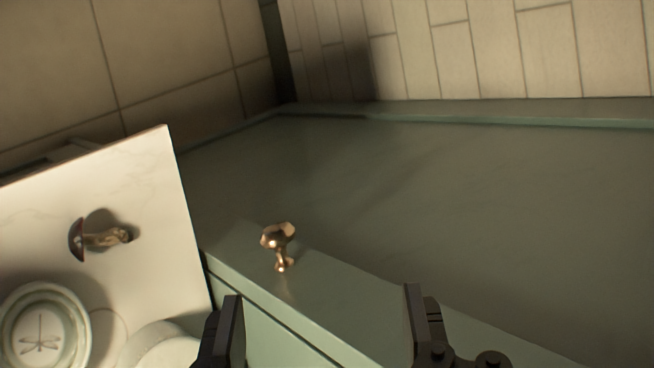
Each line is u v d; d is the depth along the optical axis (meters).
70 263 0.673
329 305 0.519
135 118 1.580
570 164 0.673
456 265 0.538
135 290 0.705
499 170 0.723
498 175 0.709
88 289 0.683
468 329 0.424
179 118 1.629
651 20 0.749
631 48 0.781
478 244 0.562
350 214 0.740
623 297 0.421
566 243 0.514
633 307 0.408
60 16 1.487
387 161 0.899
